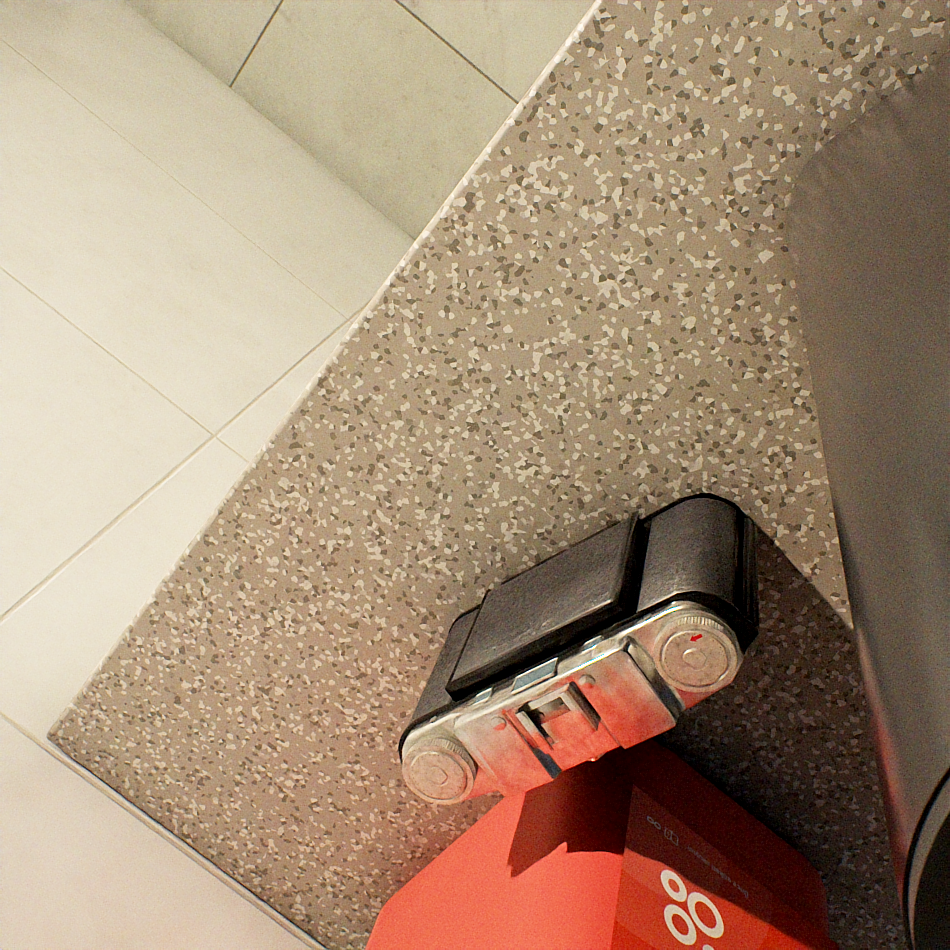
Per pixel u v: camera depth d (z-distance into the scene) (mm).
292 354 938
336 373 411
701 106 346
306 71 1266
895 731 103
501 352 393
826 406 185
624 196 362
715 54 339
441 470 418
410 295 392
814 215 279
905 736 99
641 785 407
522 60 1209
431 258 385
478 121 1246
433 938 418
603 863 369
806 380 373
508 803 452
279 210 1133
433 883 463
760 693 426
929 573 109
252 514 445
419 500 425
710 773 446
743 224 357
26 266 789
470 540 427
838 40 330
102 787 528
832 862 450
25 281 776
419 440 415
